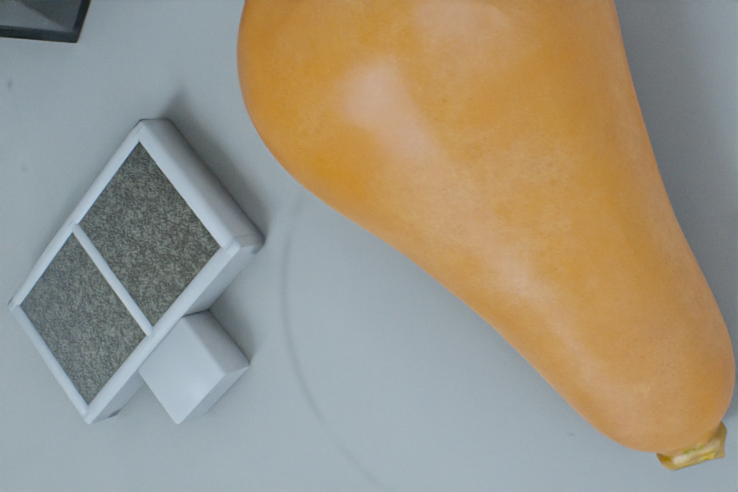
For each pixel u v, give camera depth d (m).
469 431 0.222
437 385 0.225
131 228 0.247
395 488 0.232
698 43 0.190
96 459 0.277
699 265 0.195
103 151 0.264
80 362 0.260
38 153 0.276
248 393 0.249
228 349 0.245
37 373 0.285
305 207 0.236
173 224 0.241
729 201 0.191
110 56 0.260
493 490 0.221
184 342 0.242
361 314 0.232
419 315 0.225
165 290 0.244
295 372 0.242
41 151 0.275
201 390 0.241
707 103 0.191
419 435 0.228
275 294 0.243
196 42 0.246
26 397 0.288
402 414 0.230
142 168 0.243
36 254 0.280
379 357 0.231
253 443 0.250
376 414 0.233
